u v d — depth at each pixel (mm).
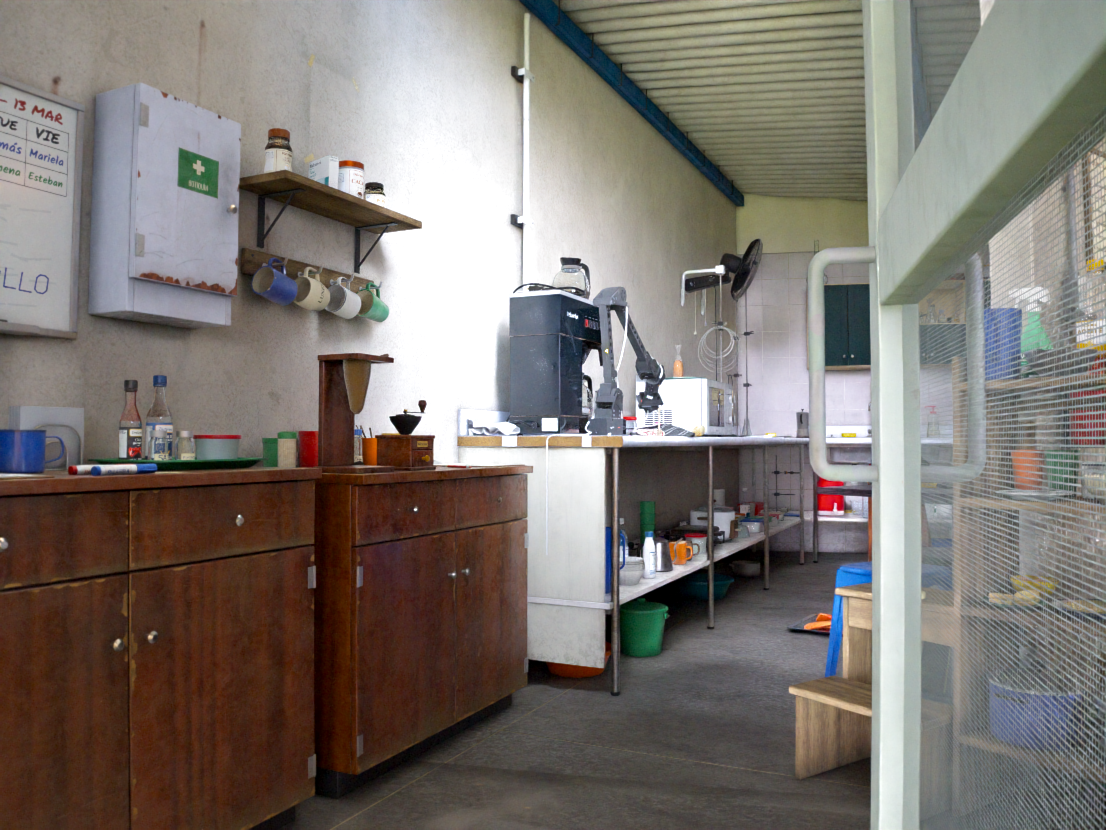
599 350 3576
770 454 7078
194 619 1695
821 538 6965
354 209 2566
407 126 3047
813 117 5191
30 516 1396
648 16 4107
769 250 7119
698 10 3946
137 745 1568
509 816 2055
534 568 3162
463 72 3384
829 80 4626
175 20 2148
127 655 1555
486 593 2693
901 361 622
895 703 615
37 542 1406
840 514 6495
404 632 2308
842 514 6512
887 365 624
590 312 3582
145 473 1625
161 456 1801
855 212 6972
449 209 3286
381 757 2208
